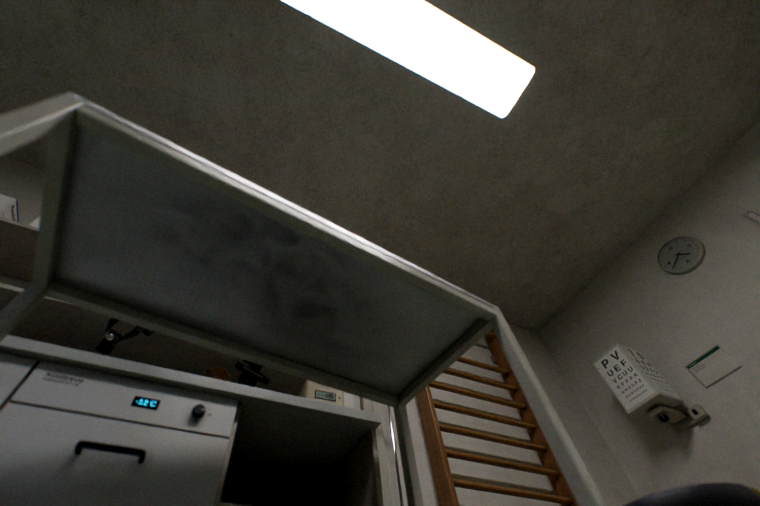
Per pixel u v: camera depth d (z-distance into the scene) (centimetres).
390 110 219.5
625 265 288.4
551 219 271.9
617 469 243.8
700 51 209.5
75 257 79.9
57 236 75.1
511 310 326.9
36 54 193.0
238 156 231.1
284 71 204.1
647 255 274.9
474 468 194.3
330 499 130.9
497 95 209.7
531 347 321.1
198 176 67.6
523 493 182.4
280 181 242.5
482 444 209.7
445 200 257.6
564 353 314.6
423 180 247.7
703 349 225.5
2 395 81.5
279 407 108.6
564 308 328.7
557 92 218.6
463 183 250.6
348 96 213.6
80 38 189.9
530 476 206.7
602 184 256.8
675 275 252.9
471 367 261.5
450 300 89.8
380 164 239.3
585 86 217.4
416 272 85.8
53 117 55.2
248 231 78.3
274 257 82.7
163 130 219.3
